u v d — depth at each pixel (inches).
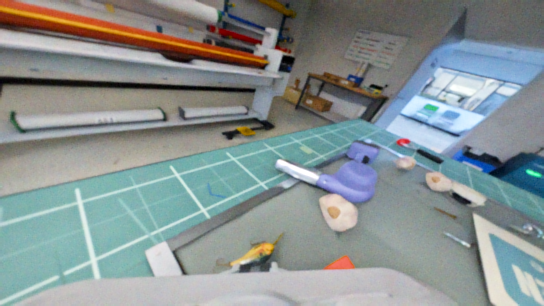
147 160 48.70
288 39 123.96
